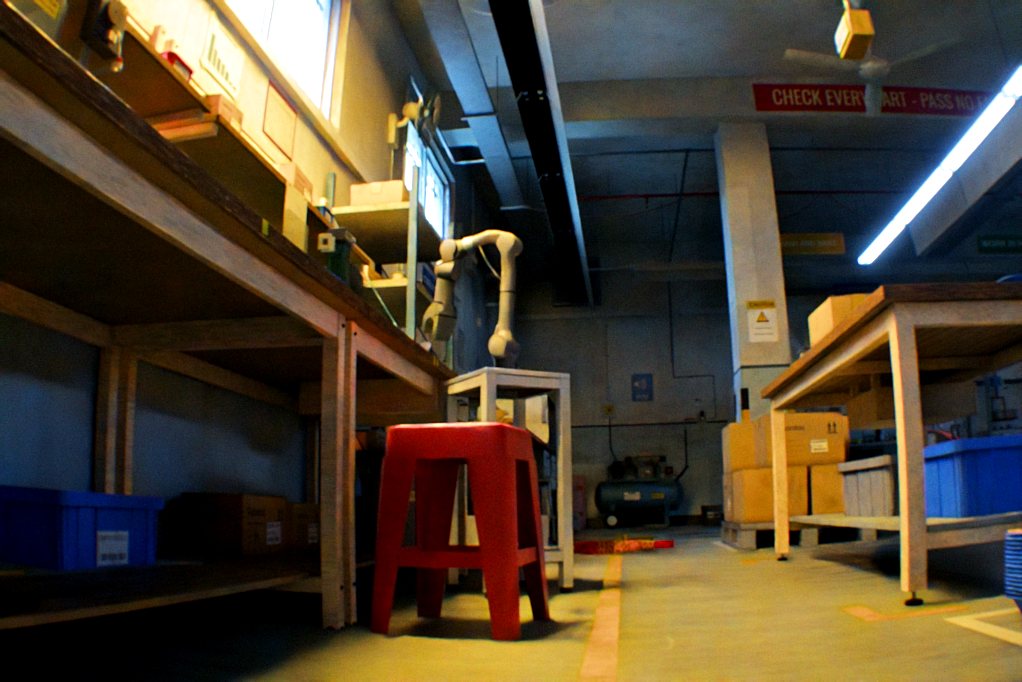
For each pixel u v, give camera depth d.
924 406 2.781
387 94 4.808
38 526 1.371
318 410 2.815
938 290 1.738
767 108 5.749
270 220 2.906
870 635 1.364
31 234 1.219
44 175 0.989
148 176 1.031
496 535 1.656
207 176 1.107
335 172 3.865
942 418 2.860
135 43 1.660
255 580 1.508
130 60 1.730
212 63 2.549
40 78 0.739
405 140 4.939
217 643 1.420
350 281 2.378
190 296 1.667
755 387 5.497
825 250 6.843
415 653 1.439
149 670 1.116
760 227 5.709
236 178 2.503
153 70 1.792
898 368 1.756
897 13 4.788
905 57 4.344
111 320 1.865
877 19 4.893
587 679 1.199
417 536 1.949
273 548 2.354
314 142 3.575
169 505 2.242
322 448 1.783
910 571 1.658
